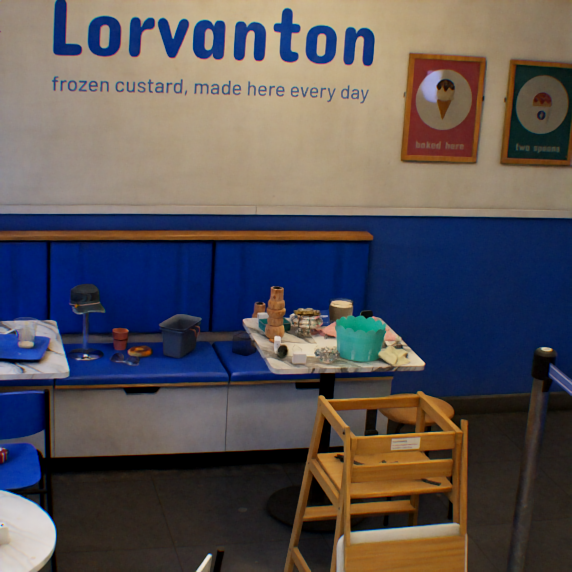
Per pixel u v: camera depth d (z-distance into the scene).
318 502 4.783
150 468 5.096
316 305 5.494
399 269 5.649
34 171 5.058
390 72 5.356
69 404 4.862
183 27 5.050
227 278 5.343
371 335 4.376
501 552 4.558
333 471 3.965
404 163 5.502
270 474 5.129
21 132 4.994
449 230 5.661
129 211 5.211
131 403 4.934
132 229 5.249
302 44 5.212
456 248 5.698
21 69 4.917
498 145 5.602
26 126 4.993
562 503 5.018
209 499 4.849
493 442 5.636
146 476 5.015
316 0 5.170
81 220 5.175
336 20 5.220
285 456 5.252
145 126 5.132
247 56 5.162
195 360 5.092
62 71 4.967
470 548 4.578
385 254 5.608
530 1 5.435
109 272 5.187
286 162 5.350
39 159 5.049
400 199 5.548
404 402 4.112
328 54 5.255
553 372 3.897
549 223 5.795
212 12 5.065
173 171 5.223
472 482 5.180
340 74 5.297
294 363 4.331
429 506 4.923
